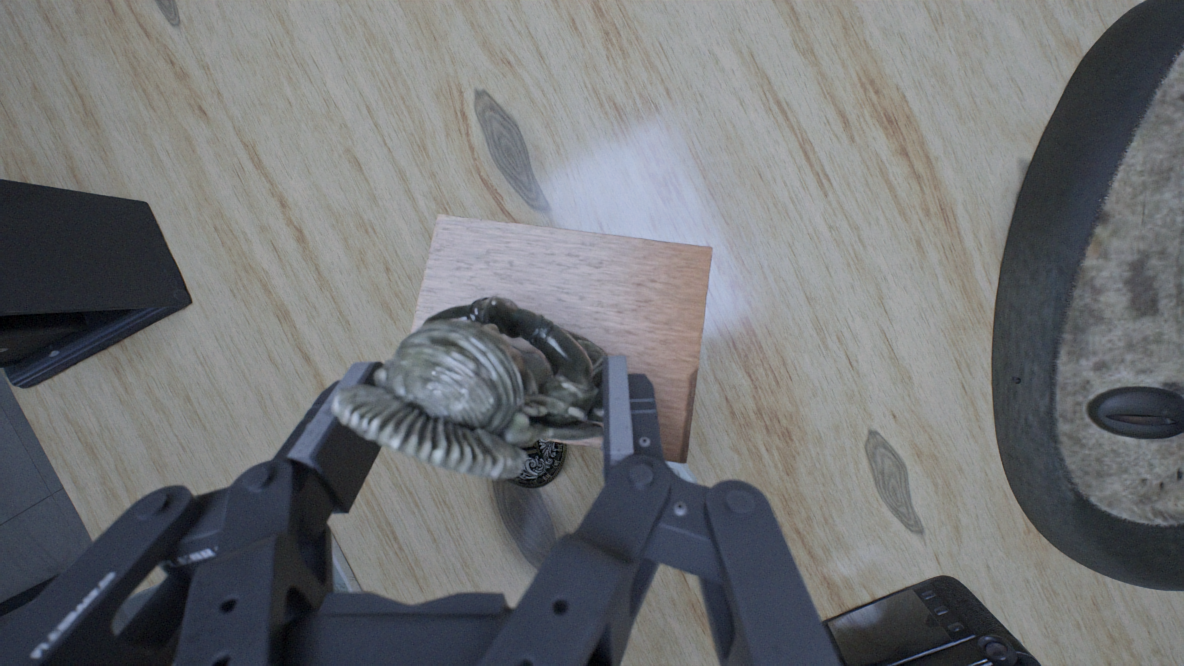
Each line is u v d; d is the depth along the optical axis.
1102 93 0.282
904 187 0.328
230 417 0.447
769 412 0.362
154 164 0.427
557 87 0.359
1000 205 0.319
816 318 0.348
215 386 0.445
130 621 0.093
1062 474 0.300
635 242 0.188
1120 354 0.278
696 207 0.353
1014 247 0.313
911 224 0.330
